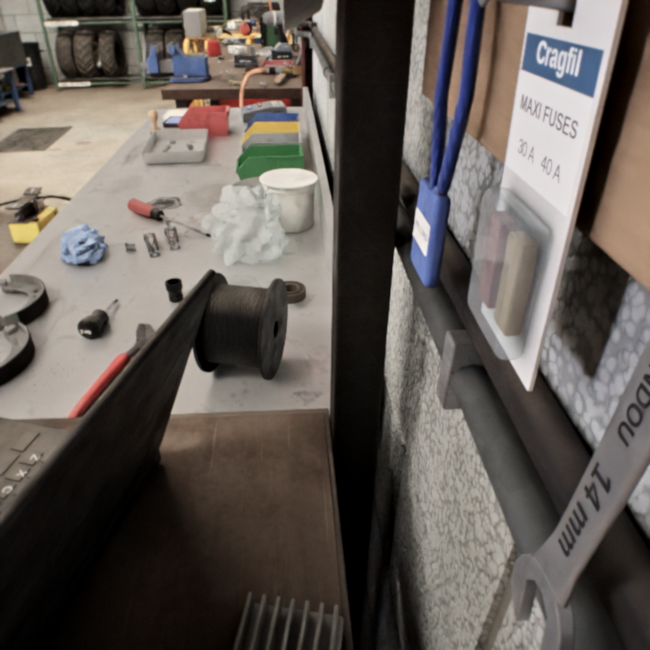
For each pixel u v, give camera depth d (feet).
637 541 0.505
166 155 4.750
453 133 0.751
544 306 0.536
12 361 2.227
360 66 1.095
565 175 0.476
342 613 1.238
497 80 0.693
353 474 1.800
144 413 1.130
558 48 0.472
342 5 1.034
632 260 0.429
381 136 1.178
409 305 1.584
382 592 2.289
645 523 0.521
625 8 0.381
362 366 1.541
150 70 7.928
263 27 11.152
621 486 0.381
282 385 2.233
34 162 14.268
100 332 2.505
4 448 1.568
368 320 1.452
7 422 1.659
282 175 3.531
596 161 0.474
